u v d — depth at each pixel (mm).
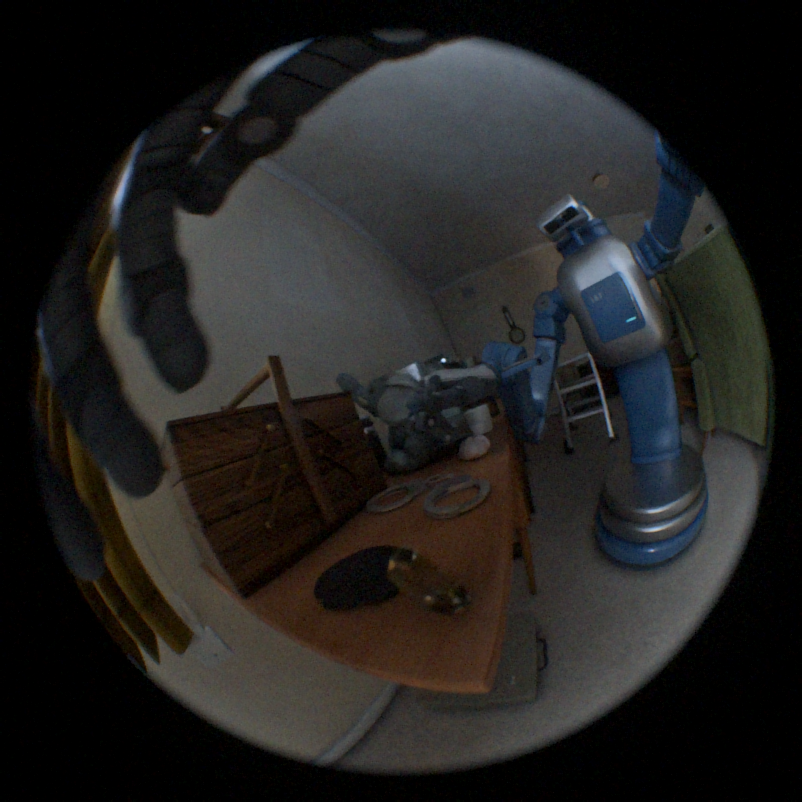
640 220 1505
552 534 917
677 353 838
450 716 186
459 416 884
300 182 964
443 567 149
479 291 3267
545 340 730
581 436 1849
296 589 160
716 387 317
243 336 509
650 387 546
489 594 103
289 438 283
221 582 173
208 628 115
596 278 480
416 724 170
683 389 835
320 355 773
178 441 156
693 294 311
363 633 97
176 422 159
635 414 631
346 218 1478
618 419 1662
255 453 233
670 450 482
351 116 568
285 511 237
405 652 76
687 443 649
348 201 1322
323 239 1076
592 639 254
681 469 386
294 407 295
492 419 684
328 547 243
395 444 503
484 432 551
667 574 230
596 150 628
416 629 93
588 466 1314
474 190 1483
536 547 893
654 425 550
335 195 1216
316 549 244
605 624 275
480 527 185
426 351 2014
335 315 941
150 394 262
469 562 143
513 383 482
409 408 291
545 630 414
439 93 439
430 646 77
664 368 475
